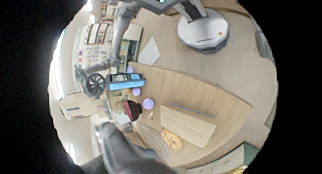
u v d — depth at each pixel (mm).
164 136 187
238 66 379
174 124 124
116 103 620
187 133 103
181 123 111
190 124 97
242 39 228
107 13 1158
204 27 366
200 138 83
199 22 375
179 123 114
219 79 576
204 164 628
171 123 130
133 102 276
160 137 232
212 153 580
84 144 478
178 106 140
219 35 303
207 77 679
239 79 395
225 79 523
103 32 912
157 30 1132
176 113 117
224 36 275
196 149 118
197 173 450
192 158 125
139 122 381
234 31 262
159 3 153
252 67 237
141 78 232
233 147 338
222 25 238
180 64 920
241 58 327
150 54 1399
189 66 826
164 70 168
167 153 219
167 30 953
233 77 448
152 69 204
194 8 236
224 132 74
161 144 238
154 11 215
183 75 133
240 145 246
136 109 264
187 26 477
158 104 205
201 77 734
